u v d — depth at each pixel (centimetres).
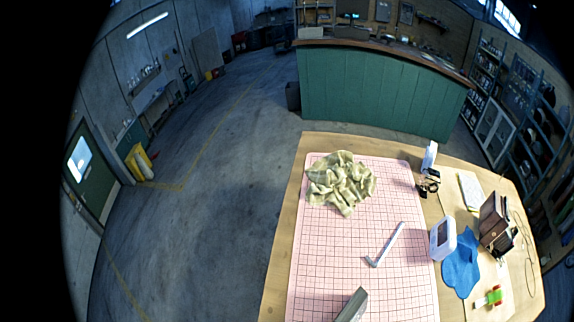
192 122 252.8
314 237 46.4
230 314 98.5
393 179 57.0
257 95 272.4
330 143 67.1
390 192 54.1
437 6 172.6
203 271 112.9
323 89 182.0
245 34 499.7
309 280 40.5
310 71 166.6
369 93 176.9
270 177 163.7
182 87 347.2
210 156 187.6
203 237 129.0
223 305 101.2
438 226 41.4
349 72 162.2
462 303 33.7
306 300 37.9
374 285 39.4
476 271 36.0
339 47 142.5
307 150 65.0
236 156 183.1
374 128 206.5
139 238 120.6
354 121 209.0
